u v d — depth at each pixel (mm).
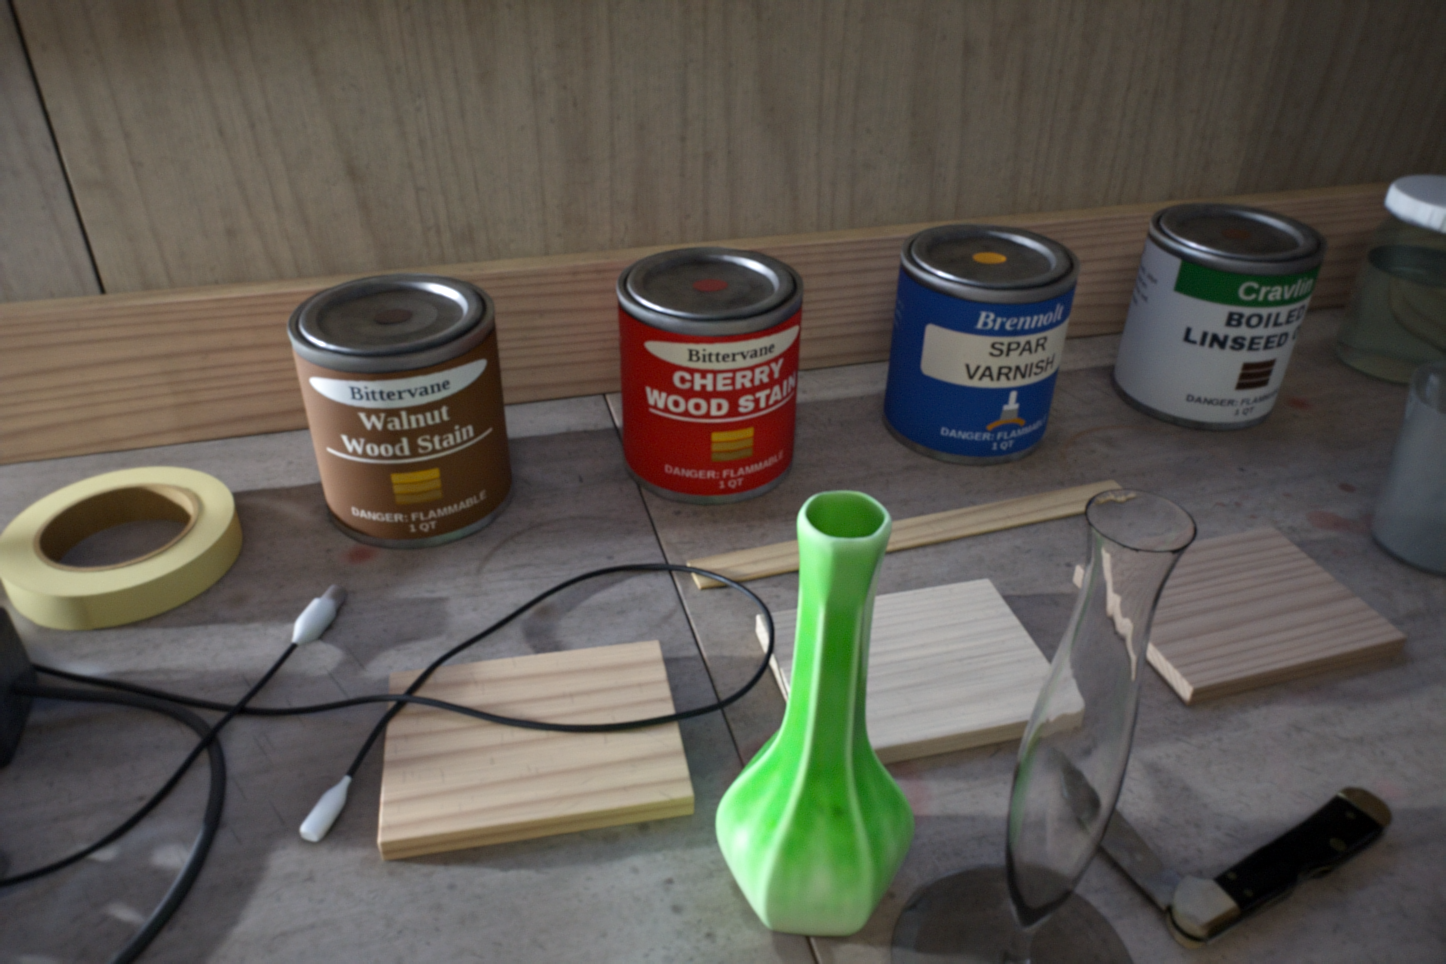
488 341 598
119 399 684
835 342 802
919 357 685
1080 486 682
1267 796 486
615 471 693
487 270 704
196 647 554
